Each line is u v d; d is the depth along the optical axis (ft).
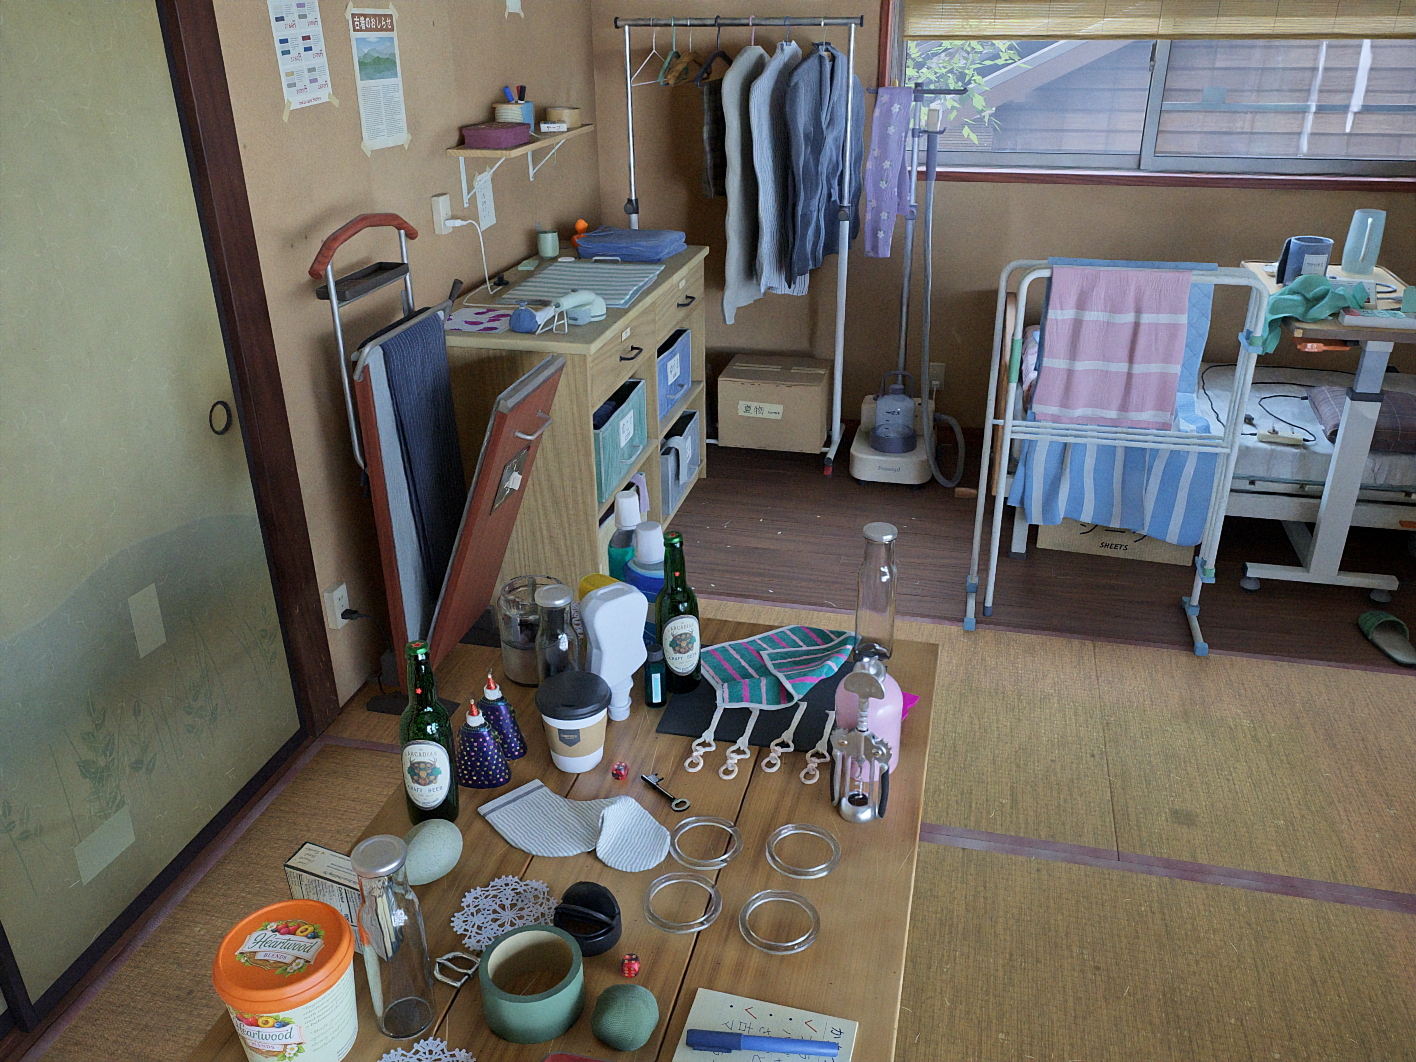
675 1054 3.225
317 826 7.626
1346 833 7.446
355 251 8.495
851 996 3.420
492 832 4.107
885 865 3.929
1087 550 11.132
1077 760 8.184
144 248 6.423
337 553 8.643
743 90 11.425
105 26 5.996
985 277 12.971
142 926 6.826
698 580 10.745
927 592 10.479
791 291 13.064
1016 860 7.254
